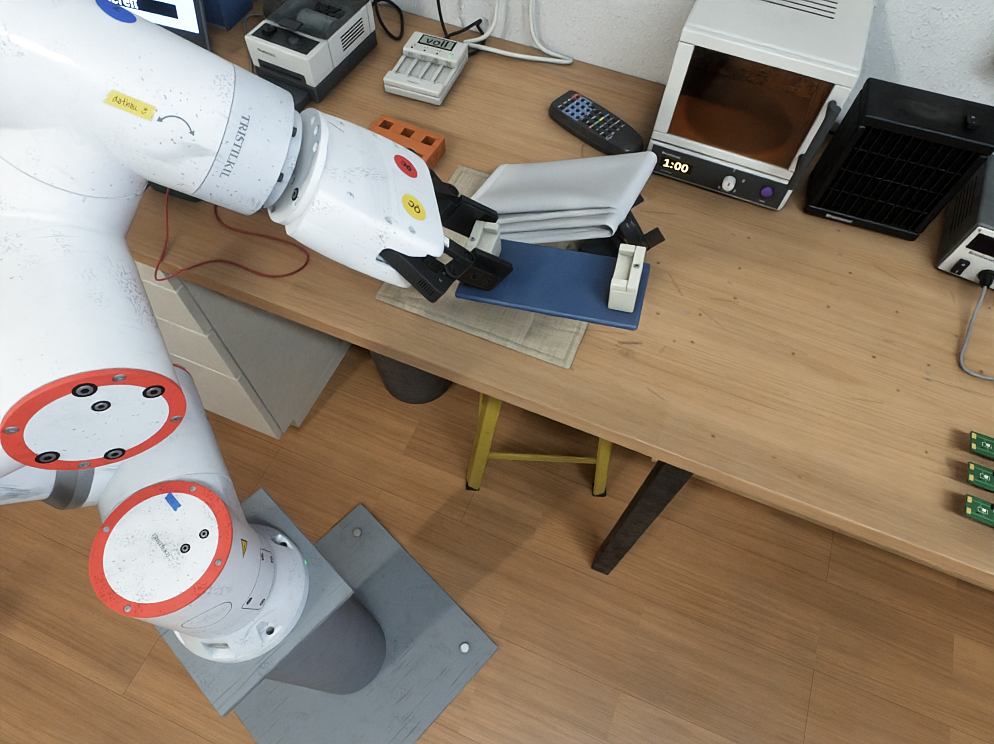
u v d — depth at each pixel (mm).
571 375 762
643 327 800
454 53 1013
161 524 545
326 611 713
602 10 987
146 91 308
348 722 1219
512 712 1249
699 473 730
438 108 993
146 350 314
